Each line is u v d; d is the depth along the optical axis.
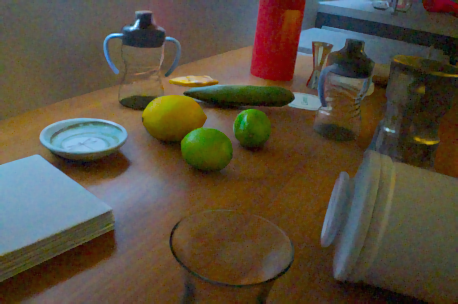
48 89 0.596
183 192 0.426
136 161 0.476
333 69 0.559
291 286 0.317
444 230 0.264
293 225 0.393
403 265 0.272
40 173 0.383
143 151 0.501
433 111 0.473
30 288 0.286
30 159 0.404
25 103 0.567
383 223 0.270
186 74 0.831
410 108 0.452
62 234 0.321
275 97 0.658
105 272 0.310
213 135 0.450
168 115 0.497
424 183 0.282
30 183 0.367
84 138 0.496
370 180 0.279
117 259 0.325
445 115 0.777
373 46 1.364
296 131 0.613
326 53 0.802
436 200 0.272
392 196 0.275
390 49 1.354
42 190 0.360
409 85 0.452
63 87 0.621
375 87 0.907
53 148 0.433
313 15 1.629
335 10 1.629
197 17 0.893
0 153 0.458
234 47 1.093
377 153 0.303
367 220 0.270
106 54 0.610
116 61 0.709
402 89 0.480
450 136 0.671
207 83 0.774
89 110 0.603
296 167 0.505
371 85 0.835
